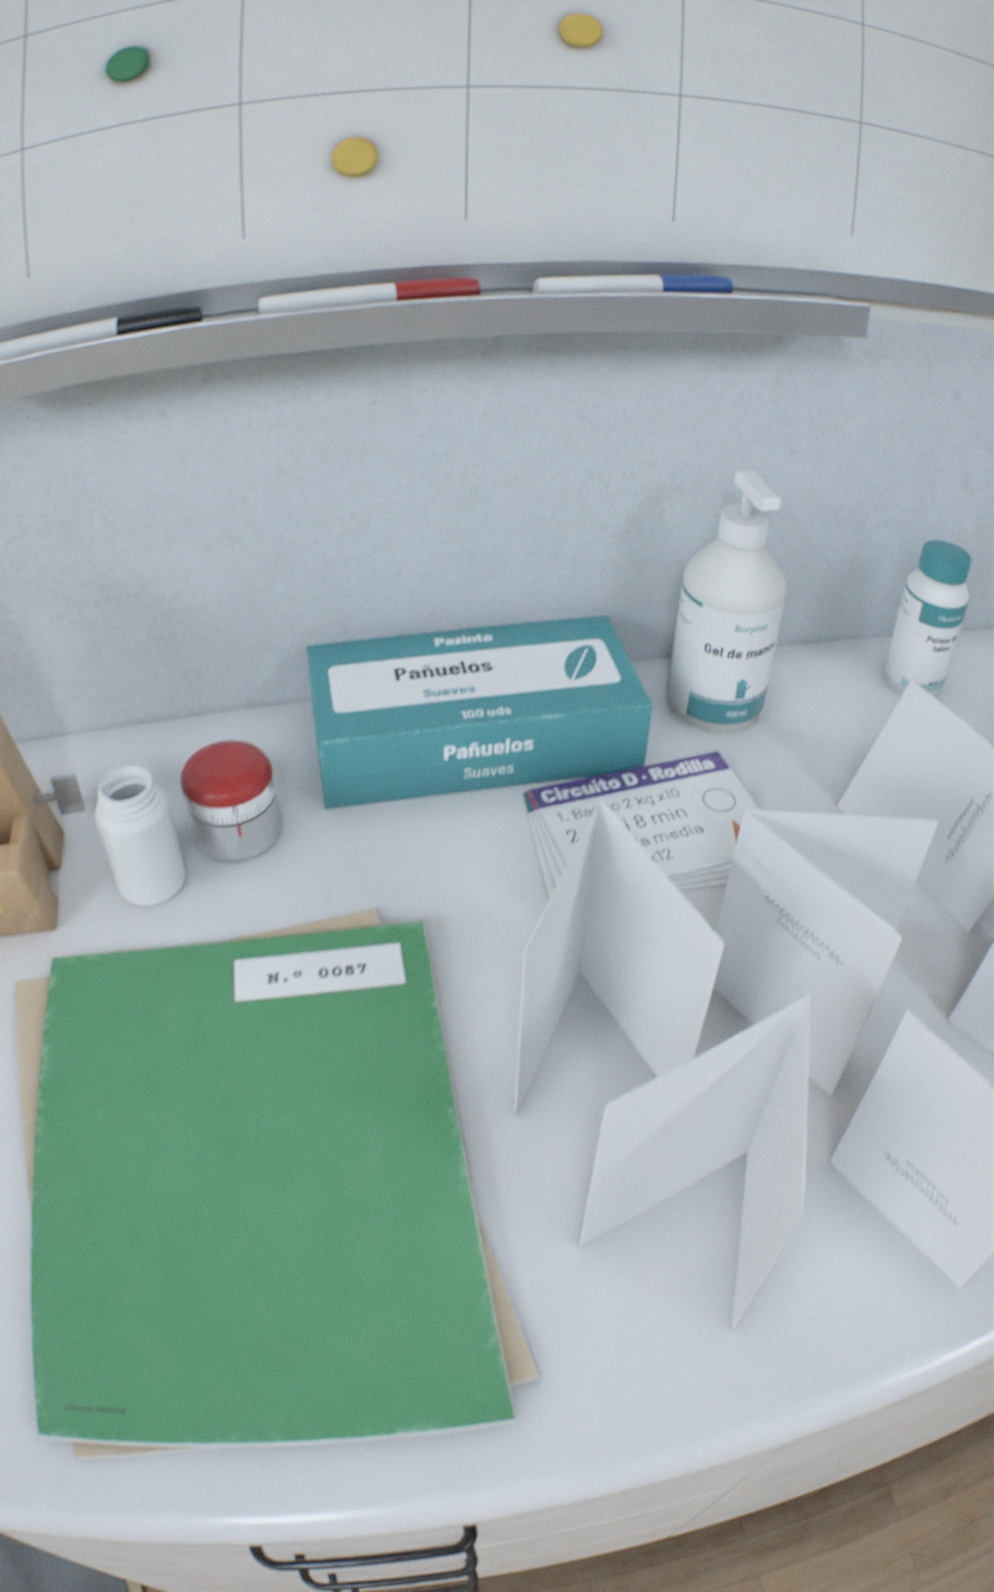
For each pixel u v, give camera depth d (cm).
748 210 63.6
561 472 76.7
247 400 67.5
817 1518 109.4
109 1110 55.7
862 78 56.7
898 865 57.8
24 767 67.7
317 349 59.8
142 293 59.1
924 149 61.2
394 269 62.2
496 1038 61.9
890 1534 105.4
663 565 84.1
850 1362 46.7
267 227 58.3
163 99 50.2
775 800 77.3
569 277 62.4
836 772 79.7
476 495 76.5
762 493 69.8
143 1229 50.5
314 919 68.1
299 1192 52.8
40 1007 61.2
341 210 58.7
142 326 57.7
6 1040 59.9
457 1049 61.2
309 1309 47.9
